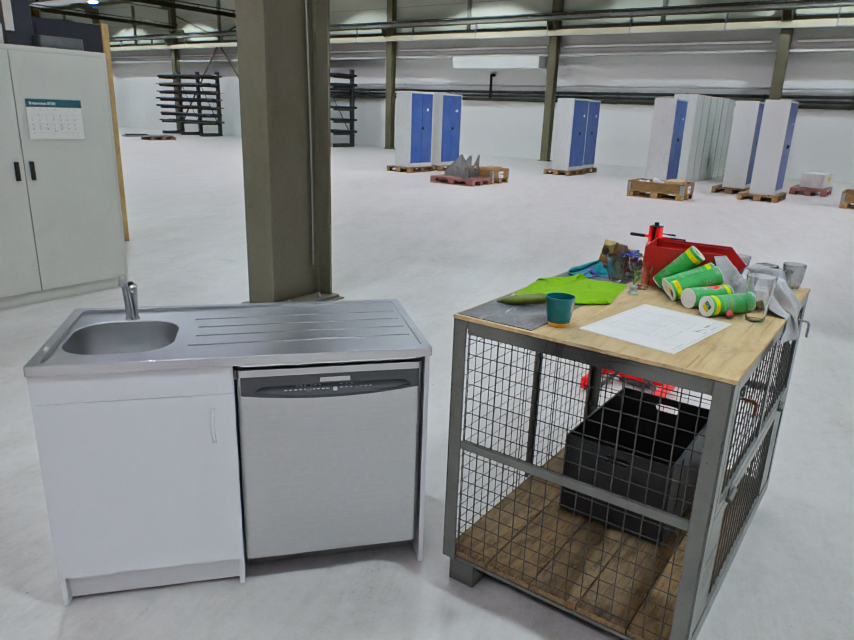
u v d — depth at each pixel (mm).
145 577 2271
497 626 2180
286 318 2461
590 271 2675
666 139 15675
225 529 2227
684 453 2396
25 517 2650
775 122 14137
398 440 2298
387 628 2153
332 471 2272
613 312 2187
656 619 1938
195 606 2216
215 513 2201
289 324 2394
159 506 2146
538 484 2771
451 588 2346
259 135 5006
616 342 1894
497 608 2259
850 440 3574
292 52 5159
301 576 2377
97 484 2075
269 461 2205
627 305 2276
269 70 5019
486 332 2050
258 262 5341
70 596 2211
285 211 5431
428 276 6791
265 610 2210
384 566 2446
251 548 2286
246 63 4914
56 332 2197
